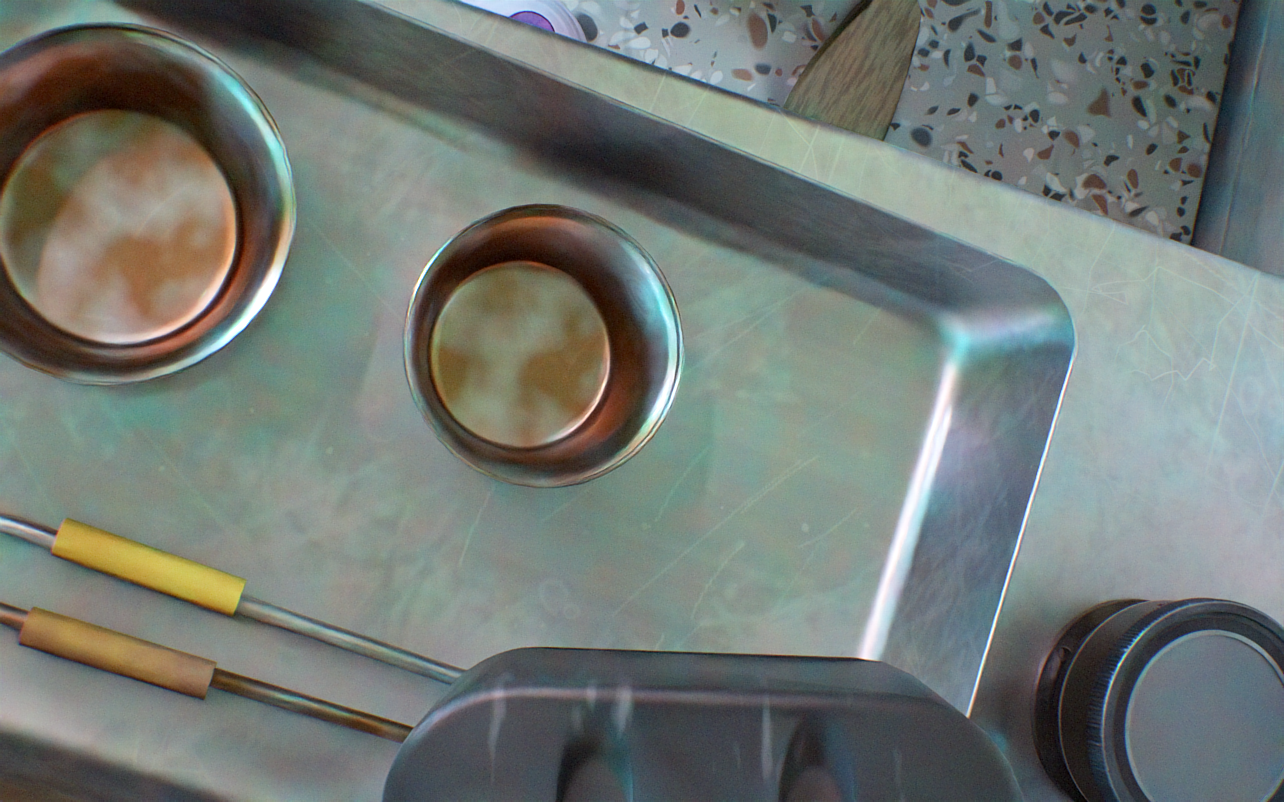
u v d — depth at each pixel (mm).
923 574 405
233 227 375
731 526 405
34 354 332
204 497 375
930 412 419
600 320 395
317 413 382
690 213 404
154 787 364
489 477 391
